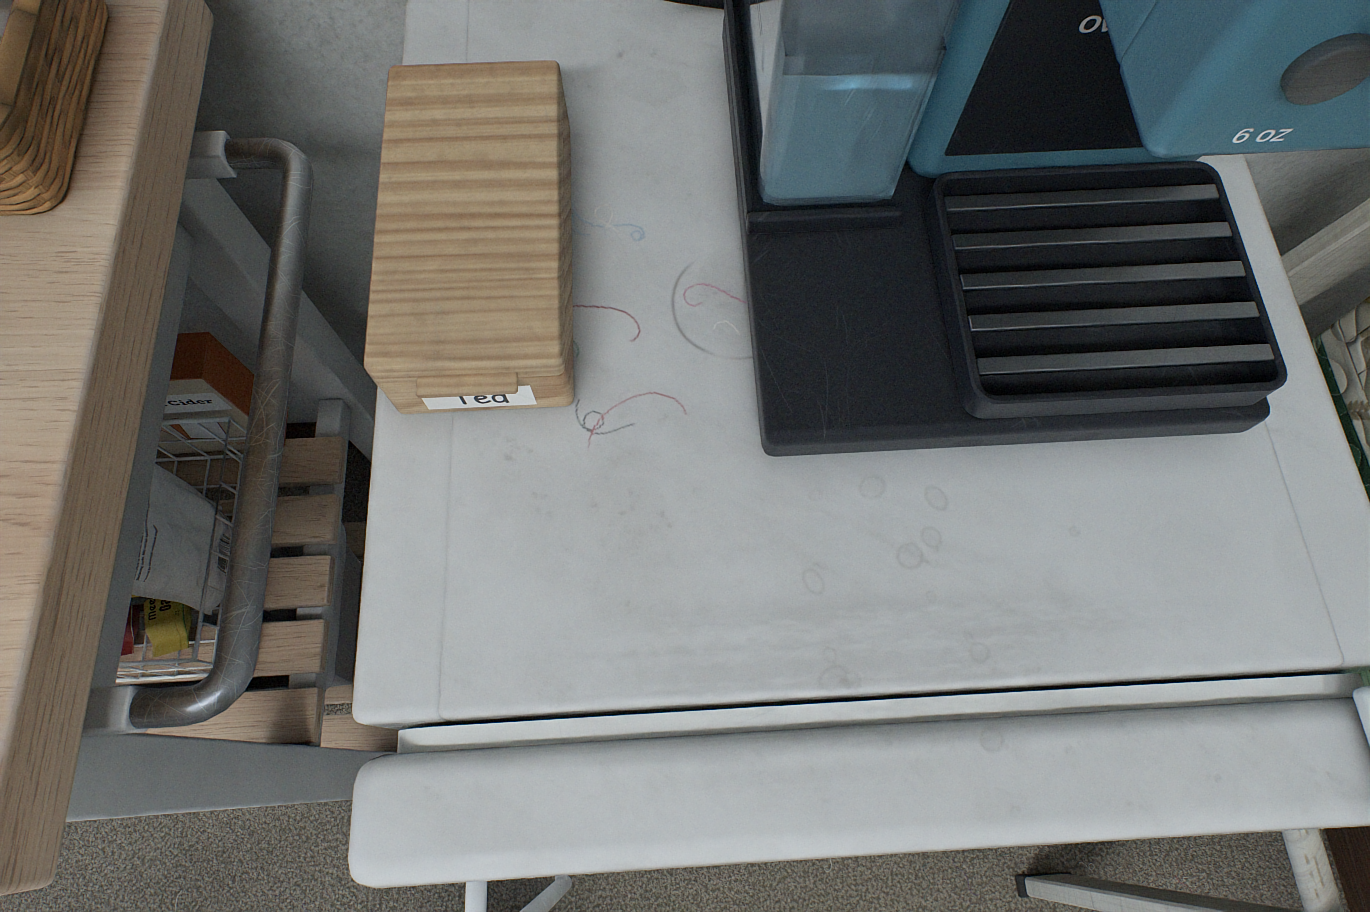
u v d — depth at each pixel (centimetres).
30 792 33.0
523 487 39.8
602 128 47.4
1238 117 20.5
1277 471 40.4
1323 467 40.5
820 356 39.1
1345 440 41.1
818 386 38.5
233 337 99.1
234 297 66.5
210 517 72.2
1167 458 40.6
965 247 38.7
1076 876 106.5
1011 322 37.3
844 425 37.8
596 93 48.3
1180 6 20.0
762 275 40.6
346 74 64.0
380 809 35.2
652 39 49.7
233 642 40.3
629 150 46.9
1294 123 20.8
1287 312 43.5
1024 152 40.0
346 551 97.5
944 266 38.9
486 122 41.2
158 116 43.9
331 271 87.8
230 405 71.8
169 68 45.2
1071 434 38.8
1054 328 37.4
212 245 60.1
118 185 40.9
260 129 68.7
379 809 35.2
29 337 37.9
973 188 40.9
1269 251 44.8
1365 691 36.0
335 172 73.9
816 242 41.3
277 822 111.4
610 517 39.3
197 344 68.0
